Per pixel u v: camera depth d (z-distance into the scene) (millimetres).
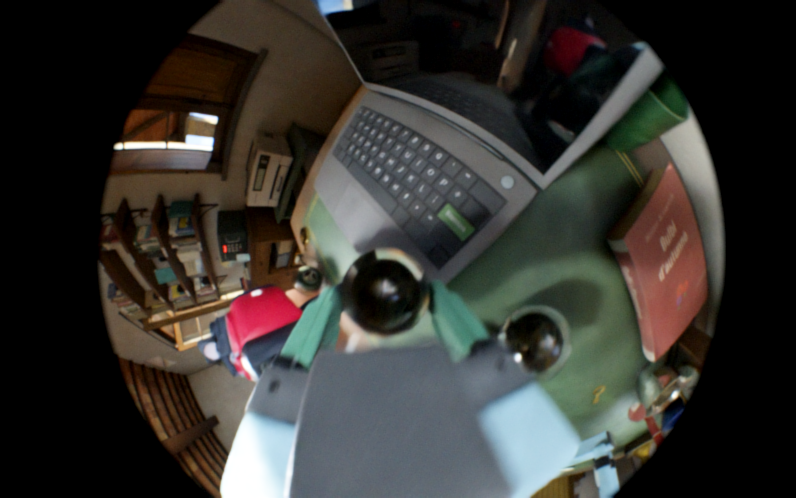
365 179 206
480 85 72
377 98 180
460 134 140
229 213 737
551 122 55
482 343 61
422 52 69
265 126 592
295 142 677
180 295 489
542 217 130
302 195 336
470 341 65
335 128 255
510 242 150
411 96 139
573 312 118
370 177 202
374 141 192
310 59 412
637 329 61
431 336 212
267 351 87
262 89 384
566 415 106
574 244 115
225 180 597
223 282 1135
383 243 206
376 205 204
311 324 70
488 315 171
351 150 213
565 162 68
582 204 104
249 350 77
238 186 735
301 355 51
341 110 885
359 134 202
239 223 786
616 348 79
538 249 136
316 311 81
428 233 175
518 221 143
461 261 162
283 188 782
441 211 163
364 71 135
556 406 119
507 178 126
